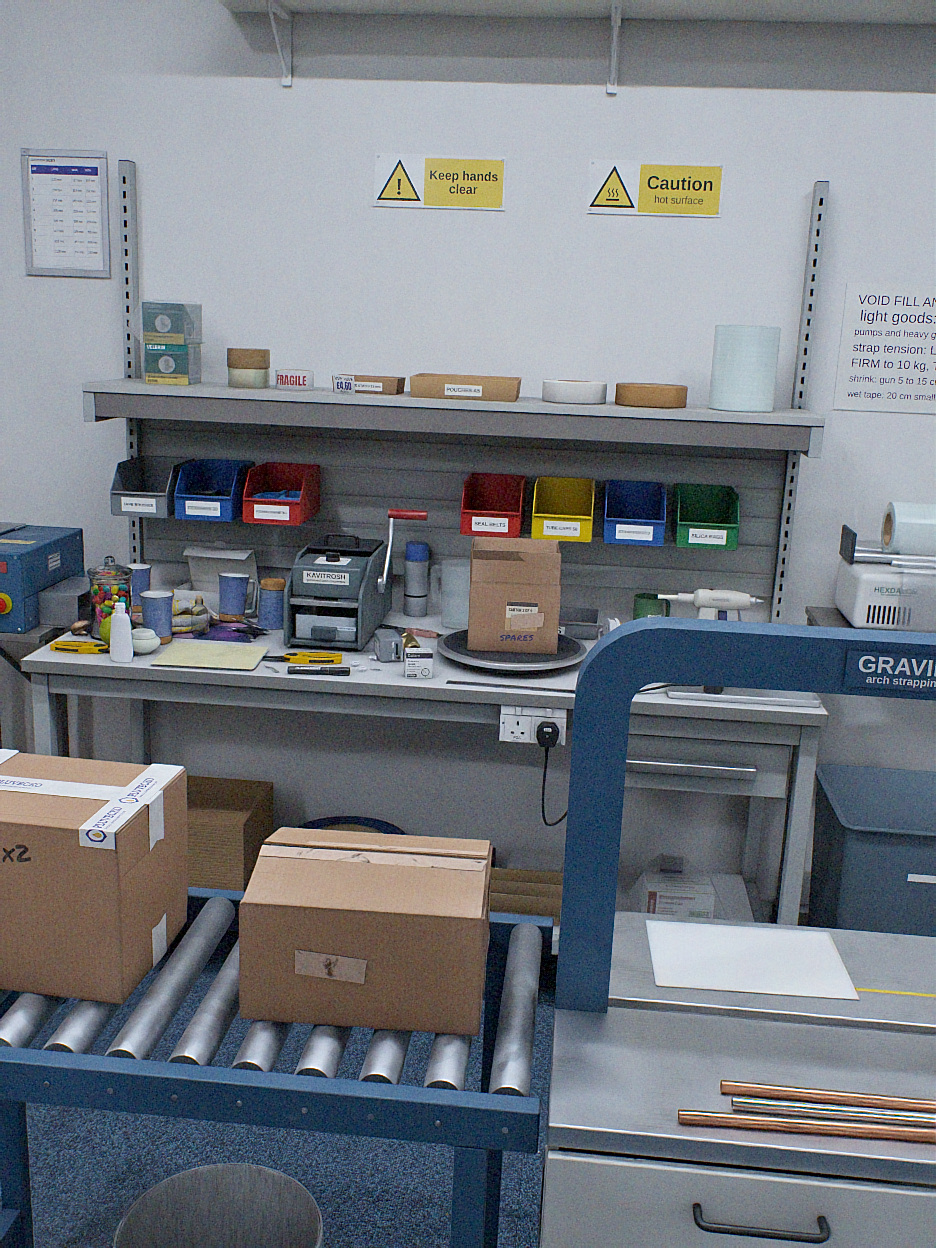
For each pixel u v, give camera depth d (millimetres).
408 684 2706
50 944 1599
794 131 3028
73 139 3209
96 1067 1485
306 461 3312
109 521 3451
